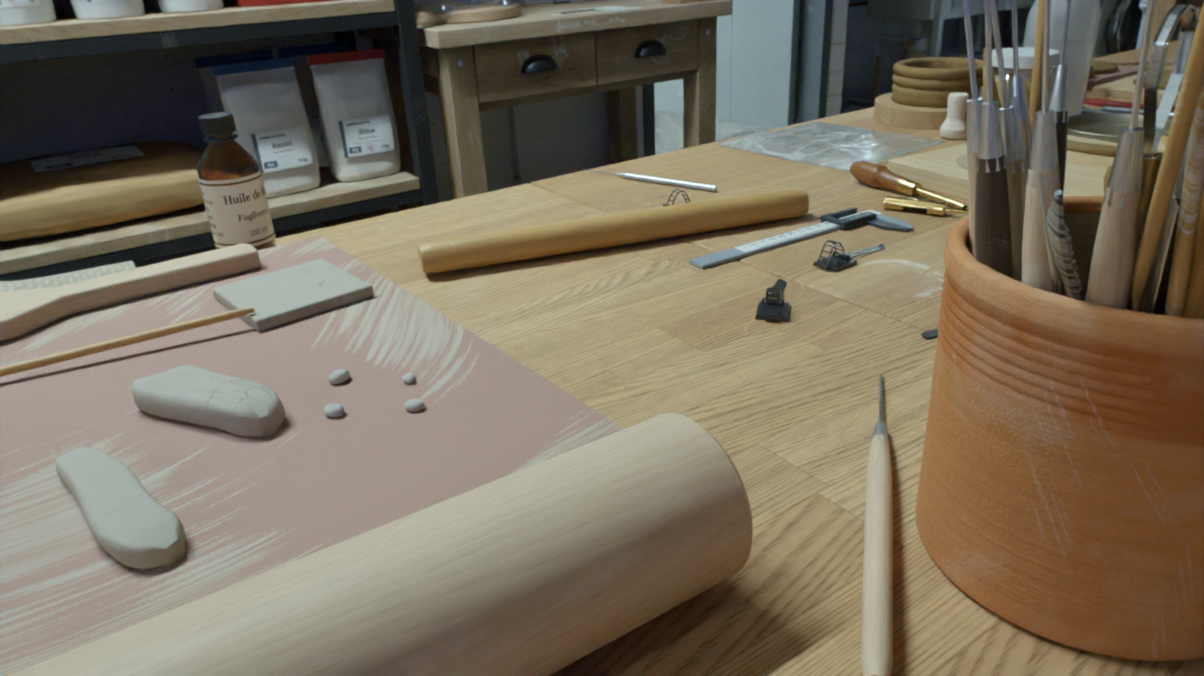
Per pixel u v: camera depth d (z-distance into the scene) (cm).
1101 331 23.4
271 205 184.7
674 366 47.6
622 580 26.1
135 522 31.3
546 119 267.8
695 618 30.0
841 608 30.2
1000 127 25.1
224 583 29.8
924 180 76.8
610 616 26.1
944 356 29.5
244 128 182.2
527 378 42.7
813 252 63.3
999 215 26.0
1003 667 27.5
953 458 29.5
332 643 22.1
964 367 28.0
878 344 49.0
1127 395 23.8
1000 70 25.5
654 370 47.3
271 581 23.4
